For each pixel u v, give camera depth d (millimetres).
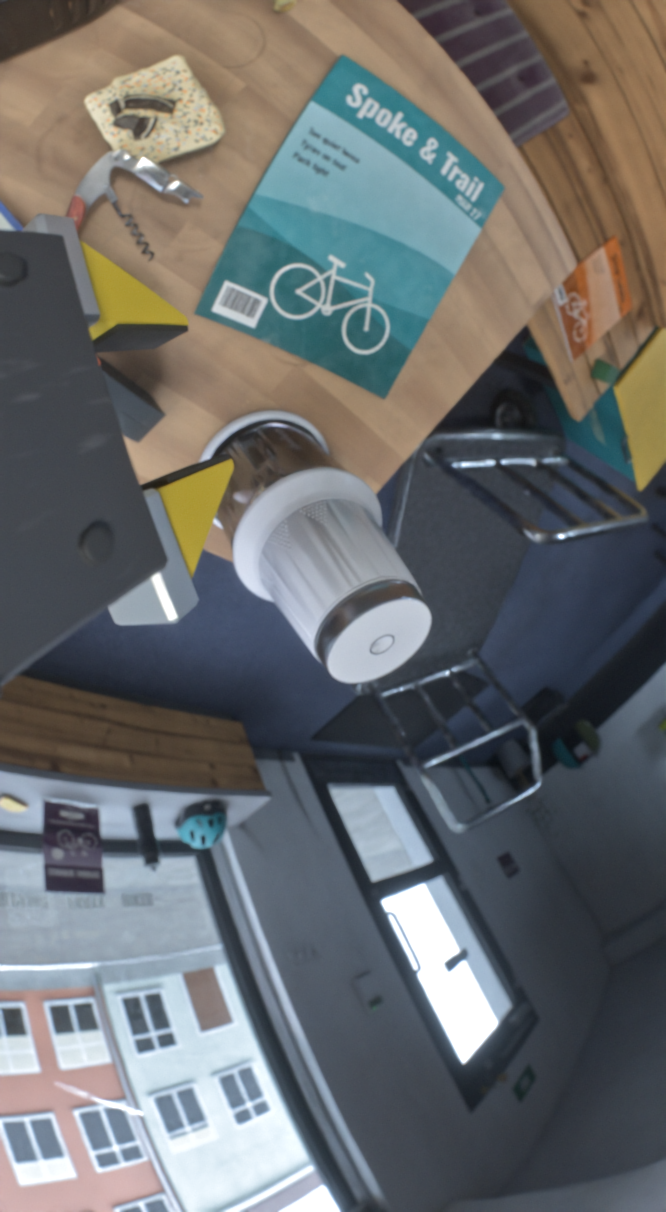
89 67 136
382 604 246
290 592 287
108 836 1486
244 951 1450
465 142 245
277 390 382
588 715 4113
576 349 775
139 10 107
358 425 435
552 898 3021
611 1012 1780
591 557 2357
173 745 1582
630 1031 1365
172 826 1588
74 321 62
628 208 521
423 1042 1279
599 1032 1613
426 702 1634
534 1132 884
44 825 1108
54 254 56
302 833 2032
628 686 3867
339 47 165
